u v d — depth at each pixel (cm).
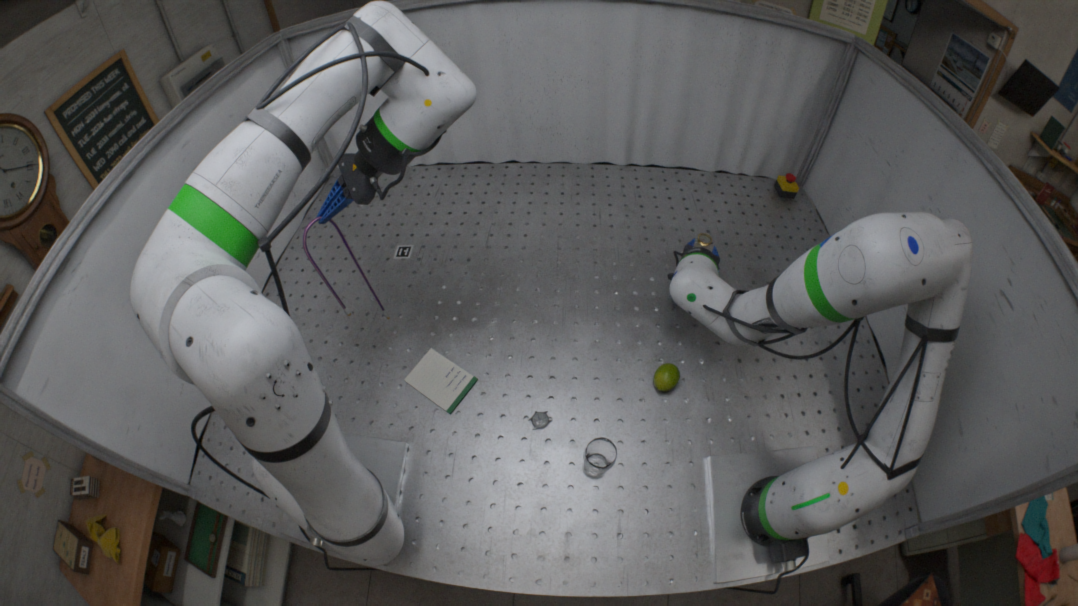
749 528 62.5
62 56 43.5
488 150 137.0
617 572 62.9
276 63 99.3
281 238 116.7
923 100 60.0
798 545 54.9
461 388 87.5
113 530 50.8
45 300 33.3
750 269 107.2
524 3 93.9
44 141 43.6
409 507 71.5
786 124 115.3
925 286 34.3
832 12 122.9
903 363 46.3
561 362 91.8
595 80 112.8
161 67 89.0
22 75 31.3
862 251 36.6
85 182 67.3
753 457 73.2
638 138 129.3
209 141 78.5
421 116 51.6
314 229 124.1
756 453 73.7
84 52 51.6
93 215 43.2
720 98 112.0
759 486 66.3
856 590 97.2
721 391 85.1
